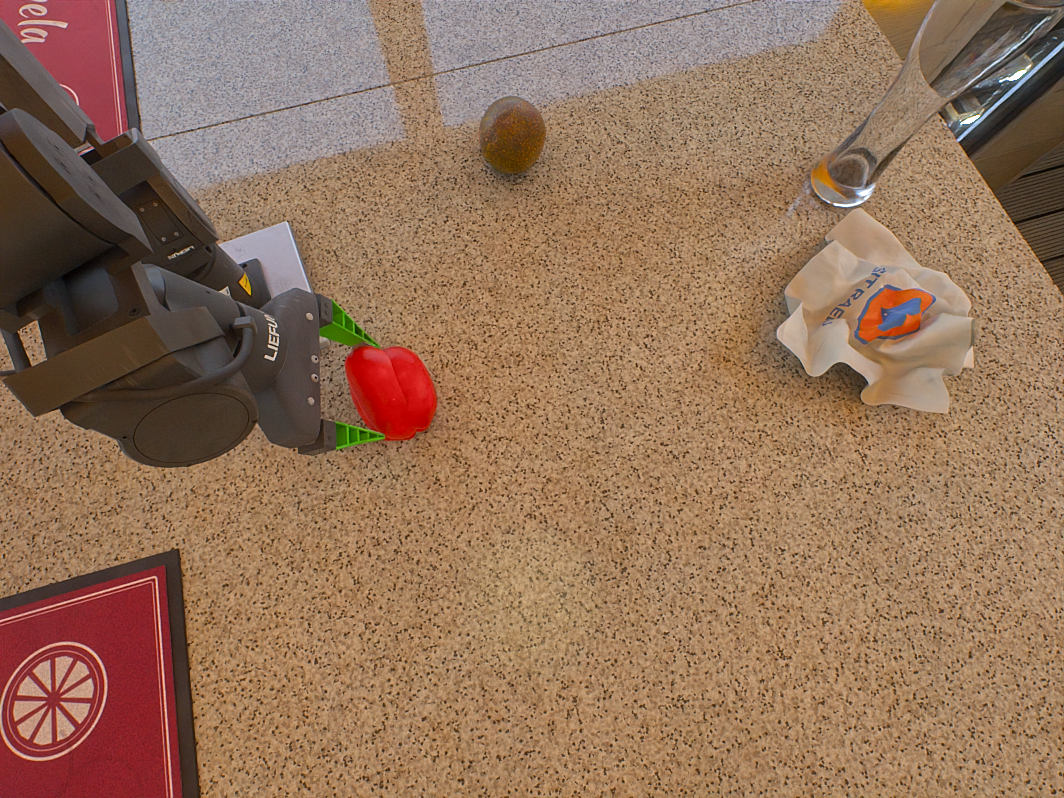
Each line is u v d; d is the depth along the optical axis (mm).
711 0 638
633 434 475
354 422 479
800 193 553
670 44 617
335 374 493
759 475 463
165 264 385
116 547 446
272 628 426
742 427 477
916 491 459
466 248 534
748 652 420
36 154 184
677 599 433
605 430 476
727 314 511
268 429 337
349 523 451
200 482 462
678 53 612
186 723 403
